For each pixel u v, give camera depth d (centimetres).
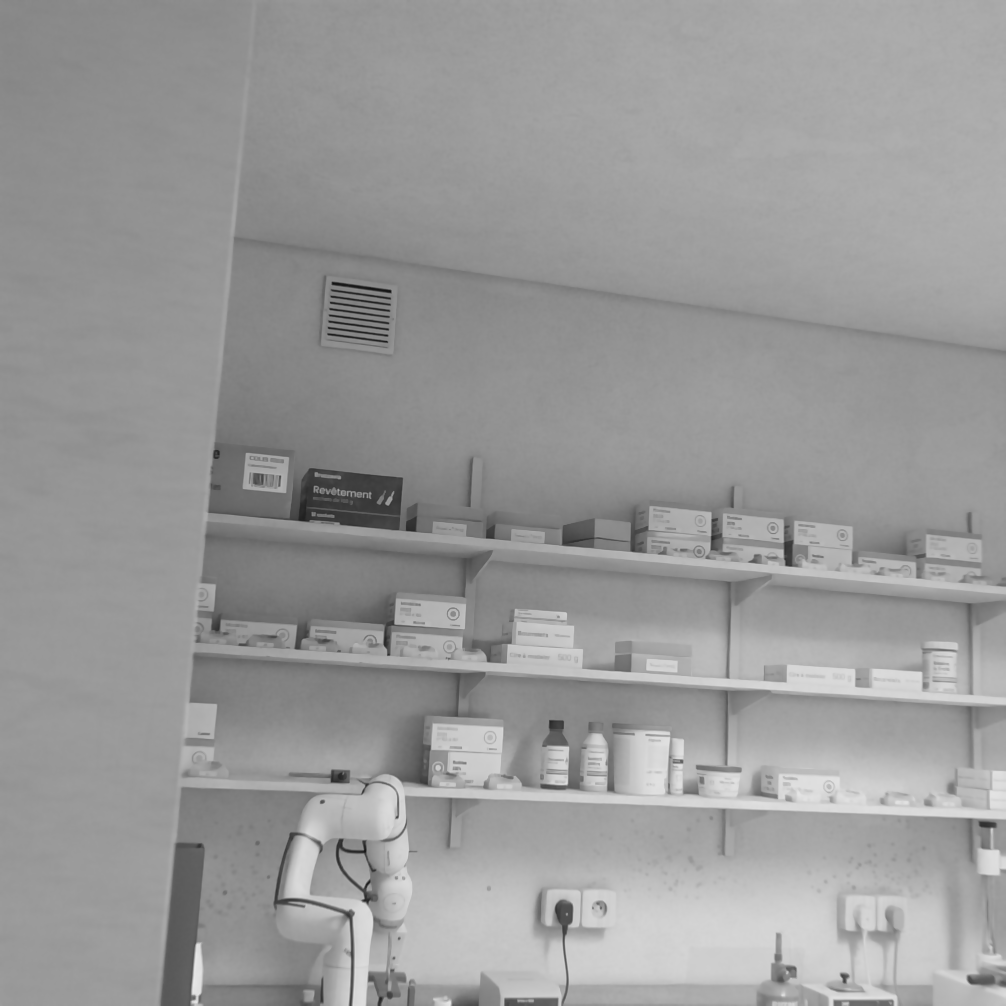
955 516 325.8
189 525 54.7
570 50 199.0
